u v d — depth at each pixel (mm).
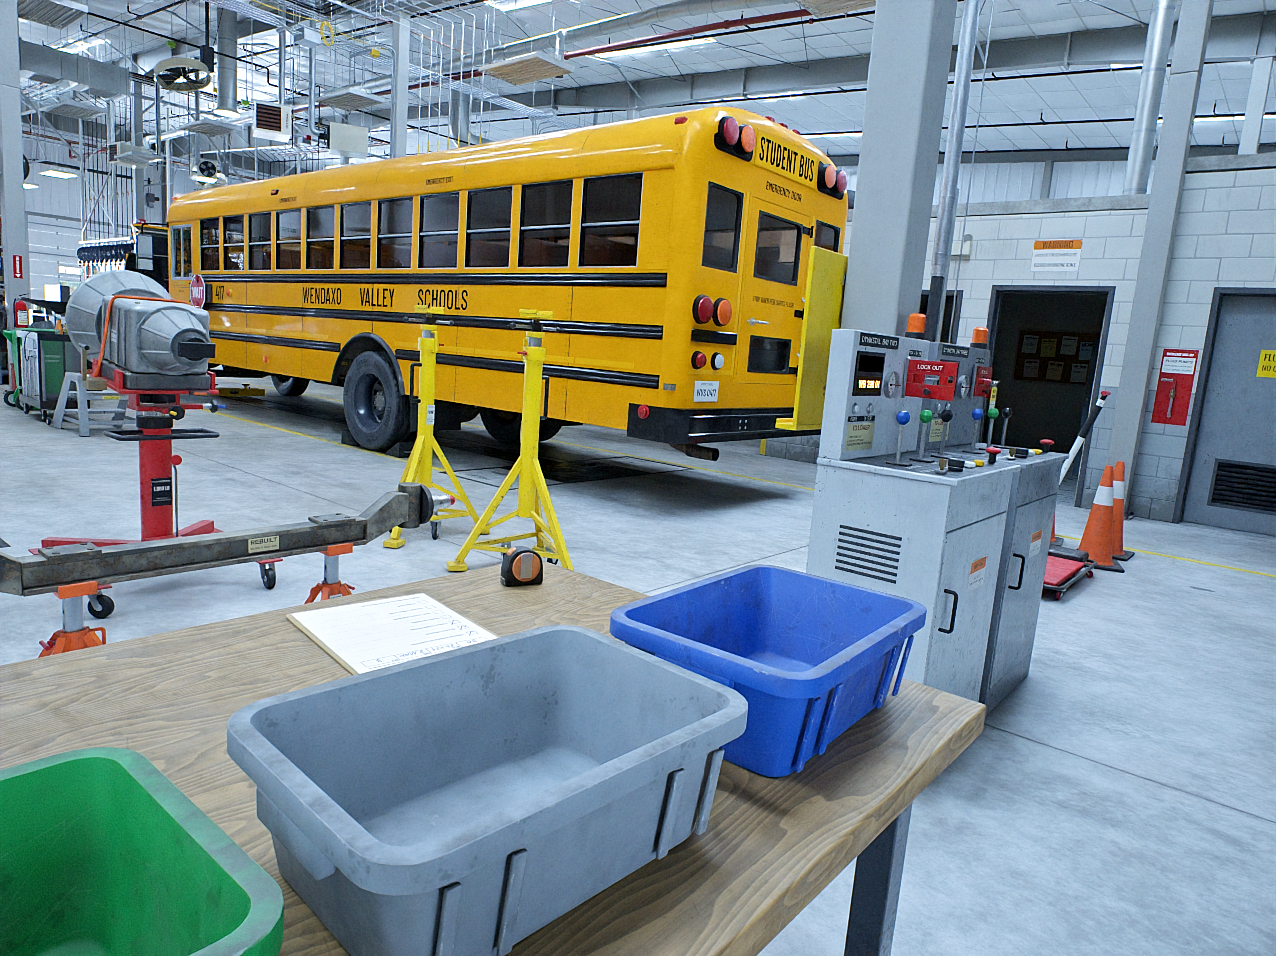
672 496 7012
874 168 2921
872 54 2893
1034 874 2057
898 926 1829
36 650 2938
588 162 6030
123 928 531
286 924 591
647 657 814
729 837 740
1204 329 7308
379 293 7935
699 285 5700
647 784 650
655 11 12270
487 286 6878
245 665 1028
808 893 707
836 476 2496
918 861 2077
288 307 9119
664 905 642
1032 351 12834
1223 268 7183
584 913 626
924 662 2359
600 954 585
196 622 3326
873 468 2406
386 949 516
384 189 7749
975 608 2643
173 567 2658
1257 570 5804
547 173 6308
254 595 3706
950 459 2447
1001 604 2904
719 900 653
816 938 1772
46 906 540
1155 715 3108
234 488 5992
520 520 5647
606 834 629
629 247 6580
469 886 528
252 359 9802
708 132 5510
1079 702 3182
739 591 1155
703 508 6577
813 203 6713
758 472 8851
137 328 3330
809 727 827
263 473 6662
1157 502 7649
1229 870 2131
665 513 6263
